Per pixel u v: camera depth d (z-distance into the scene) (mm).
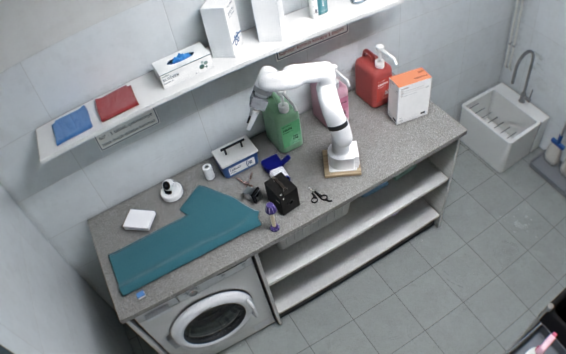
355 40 2247
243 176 2138
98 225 2052
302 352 2418
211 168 2110
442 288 2551
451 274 2602
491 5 2622
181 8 1670
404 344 2361
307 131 2285
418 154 2086
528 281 2472
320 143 2217
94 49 1586
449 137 2132
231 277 2005
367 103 2370
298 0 1920
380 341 2396
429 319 2436
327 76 1683
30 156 1709
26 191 1798
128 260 1886
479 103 3191
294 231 1913
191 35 1772
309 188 2032
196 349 2297
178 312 1975
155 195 2132
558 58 2614
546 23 2567
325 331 2485
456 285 2548
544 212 2774
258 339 2503
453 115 3212
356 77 2329
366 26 2221
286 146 2160
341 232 2331
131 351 2482
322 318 2542
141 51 1700
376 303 2556
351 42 2242
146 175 2117
